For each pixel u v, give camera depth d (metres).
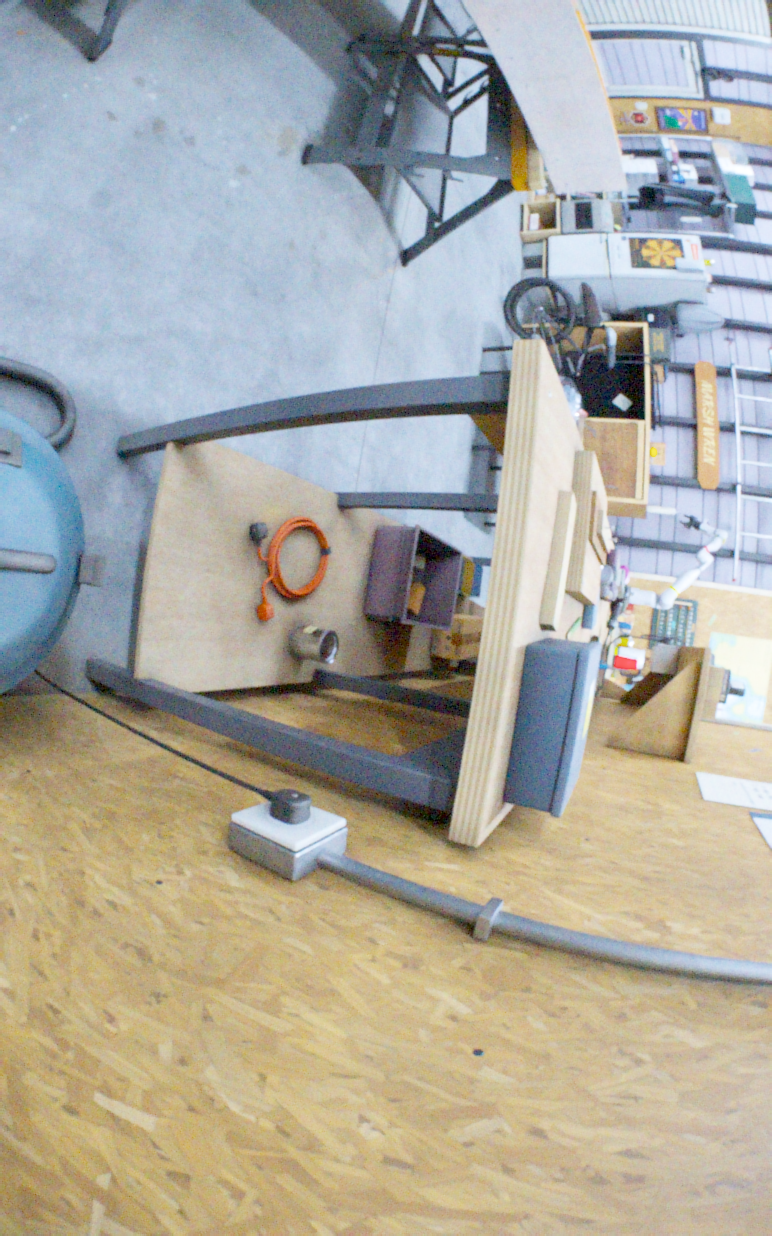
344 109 1.196
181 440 0.831
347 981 0.291
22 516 0.398
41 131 0.450
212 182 0.900
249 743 0.708
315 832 0.446
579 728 0.540
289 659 1.255
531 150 1.117
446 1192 0.122
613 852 0.546
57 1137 0.100
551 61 0.676
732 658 3.049
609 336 2.728
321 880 0.430
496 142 1.135
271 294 1.219
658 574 3.409
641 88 2.402
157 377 0.977
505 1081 0.203
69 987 0.210
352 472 1.751
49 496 0.429
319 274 1.372
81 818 0.434
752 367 2.857
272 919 0.352
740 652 3.022
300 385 1.421
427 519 2.353
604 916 0.398
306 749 0.659
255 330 1.206
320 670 1.350
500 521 0.515
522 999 0.283
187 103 0.703
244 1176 0.118
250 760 0.741
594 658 0.576
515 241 3.114
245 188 0.999
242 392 1.223
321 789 0.671
